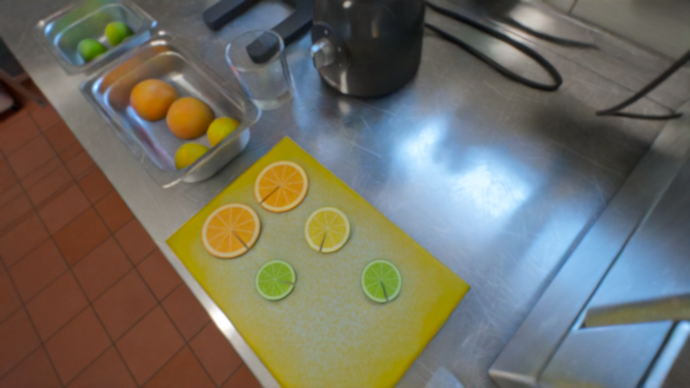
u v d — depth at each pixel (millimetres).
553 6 505
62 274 1395
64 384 1204
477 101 511
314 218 429
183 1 687
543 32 531
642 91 346
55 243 1462
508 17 555
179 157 464
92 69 547
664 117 431
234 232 429
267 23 634
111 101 530
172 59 564
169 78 584
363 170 474
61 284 1374
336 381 350
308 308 385
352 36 434
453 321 377
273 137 513
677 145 345
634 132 464
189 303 1296
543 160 457
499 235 416
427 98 521
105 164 517
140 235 1443
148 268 1373
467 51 558
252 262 415
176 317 1276
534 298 381
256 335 377
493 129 486
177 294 1315
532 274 392
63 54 578
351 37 435
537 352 268
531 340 297
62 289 1364
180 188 486
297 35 599
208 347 1219
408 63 489
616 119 476
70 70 528
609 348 189
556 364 227
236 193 461
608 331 202
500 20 569
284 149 487
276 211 438
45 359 1248
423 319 370
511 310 377
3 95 1724
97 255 1418
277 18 638
